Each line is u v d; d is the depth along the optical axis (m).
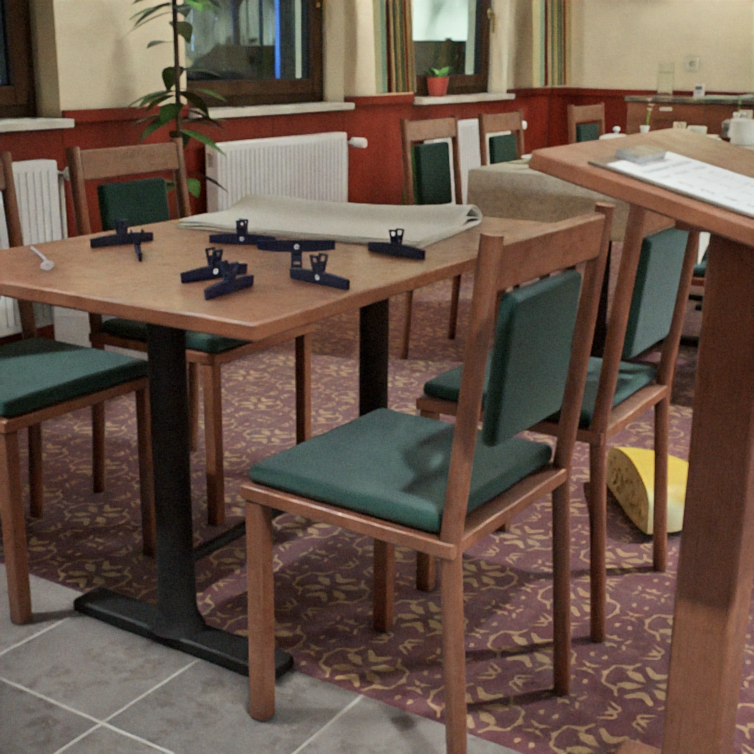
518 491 1.831
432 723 1.954
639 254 2.086
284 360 4.235
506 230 2.503
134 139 4.523
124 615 2.254
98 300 1.786
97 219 4.421
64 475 3.070
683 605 1.489
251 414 3.602
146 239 2.303
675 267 2.241
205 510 2.847
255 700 1.947
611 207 1.785
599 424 2.116
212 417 2.669
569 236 1.687
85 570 2.512
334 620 2.304
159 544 2.144
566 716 1.980
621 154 1.271
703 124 6.863
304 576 2.496
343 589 2.438
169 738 1.903
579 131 5.385
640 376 2.380
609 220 1.792
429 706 2.005
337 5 5.621
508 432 1.682
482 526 1.699
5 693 2.030
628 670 2.130
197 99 4.385
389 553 2.210
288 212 2.629
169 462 2.087
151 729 1.928
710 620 1.473
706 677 1.495
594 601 2.207
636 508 2.767
